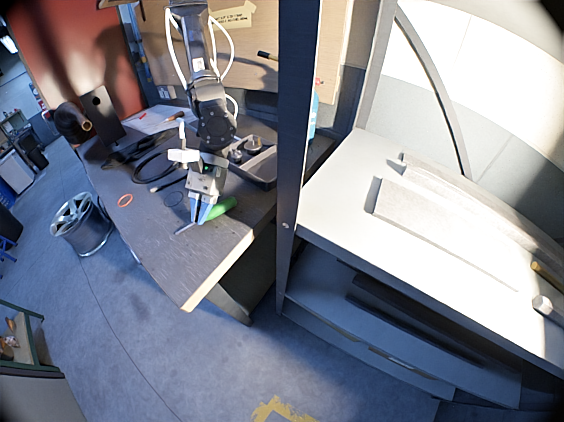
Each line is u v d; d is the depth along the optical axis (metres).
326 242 0.259
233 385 0.766
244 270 0.976
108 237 1.334
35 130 2.907
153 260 0.300
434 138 0.387
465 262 0.214
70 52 0.436
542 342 0.104
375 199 0.302
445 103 0.306
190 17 0.228
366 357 0.735
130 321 0.929
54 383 0.479
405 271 0.217
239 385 0.768
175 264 0.297
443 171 0.377
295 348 0.901
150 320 0.952
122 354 0.789
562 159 0.152
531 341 0.113
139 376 0.728
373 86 0.388
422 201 0.288
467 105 0.278
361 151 0.404
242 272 0.969
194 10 0.226
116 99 0.797
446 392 0.541
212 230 0.344
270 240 1.098
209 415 0.651
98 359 0.732
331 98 0.468
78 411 0.471
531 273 0.183
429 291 0.196
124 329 0.890
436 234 0.242
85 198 1.180
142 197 0.405
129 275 1.133
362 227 0.264
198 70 0.259
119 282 1.090
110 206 0.387
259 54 0.389
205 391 0.732
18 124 2.332
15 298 0.803
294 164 0.192
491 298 0.174
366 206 0.291
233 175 0.449
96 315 0.911
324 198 0.301
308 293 0.584
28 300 0.836
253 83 0.570
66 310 0.881
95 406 0.541
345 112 0.504
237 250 0.335
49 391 0.408
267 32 0.408
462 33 0.185
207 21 0.268
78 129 0.472
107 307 0.961
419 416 0.573
